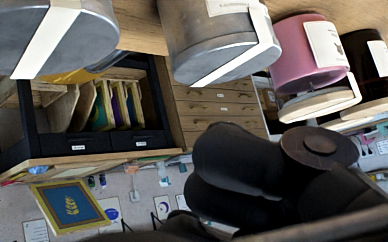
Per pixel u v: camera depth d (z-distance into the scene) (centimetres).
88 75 204.9
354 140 423.2
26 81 201.9
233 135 7.2
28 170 193.5
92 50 18.9
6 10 13.8
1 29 15.0
